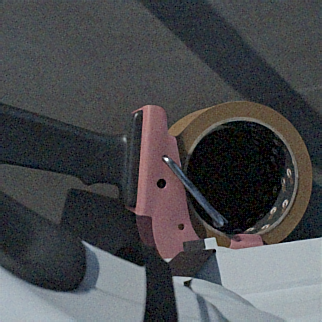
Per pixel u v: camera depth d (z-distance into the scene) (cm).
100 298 8.1
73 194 40.5
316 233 43.9
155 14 41.7
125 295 8.6
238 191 42.7
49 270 7.9
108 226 40.9
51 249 8.8
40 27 40.2
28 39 40.0
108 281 8.9
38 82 40.1
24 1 40.0
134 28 41.4
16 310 7.1
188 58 42.1
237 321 9.4
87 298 8.0
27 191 39.9
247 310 10.0
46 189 40.2
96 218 40.8
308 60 43.8
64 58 40.5
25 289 7.3
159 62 41.7
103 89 40.9
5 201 9.5
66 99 40.5
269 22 43.3
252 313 10.0
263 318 9.9
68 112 40.5
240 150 42.8
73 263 8.5
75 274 8.2
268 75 43.2
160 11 41.7
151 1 41.6
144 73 41.5
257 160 43.0
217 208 42.4
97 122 40.8
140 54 41.4
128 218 41.2
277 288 16.8
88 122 40.7
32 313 7.1
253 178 42.9
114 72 41.1
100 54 40.9
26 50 40.0
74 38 40.6
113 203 41.0
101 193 40.9
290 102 43.5
